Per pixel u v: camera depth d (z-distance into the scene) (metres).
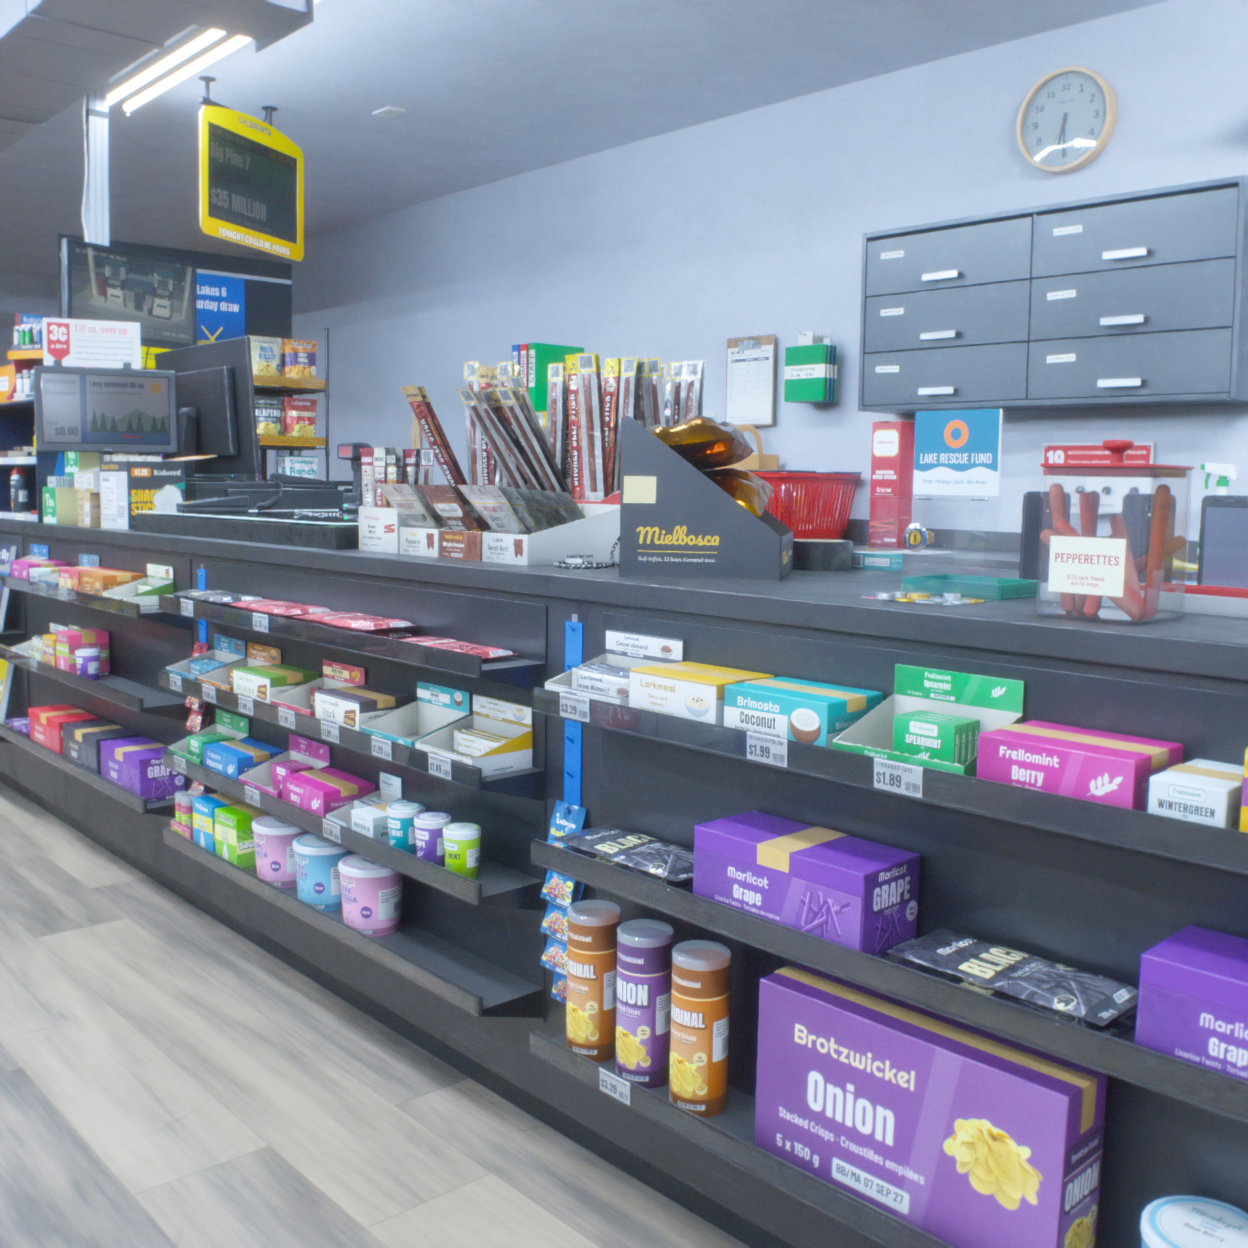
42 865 3.389
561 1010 1.932
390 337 6.212
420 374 6.034
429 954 2.091
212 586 2.768
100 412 3.487
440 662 1.888
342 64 3.939
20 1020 2.407
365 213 6.191
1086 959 1.269
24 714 3.876
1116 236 3.240
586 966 1.714
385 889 2.162
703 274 4.613
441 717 2.111
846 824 1.492
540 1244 1.729
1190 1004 1.072
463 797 2.086
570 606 1.855
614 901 1.816
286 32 2.846
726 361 4.515
